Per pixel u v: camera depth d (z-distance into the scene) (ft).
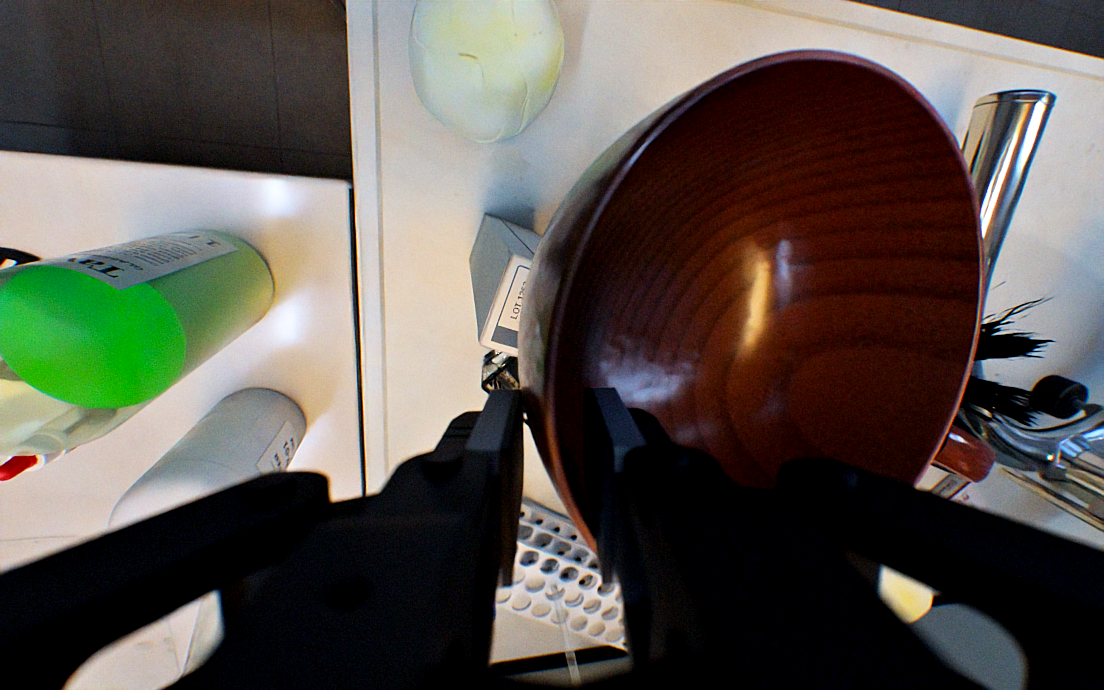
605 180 0.229
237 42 3.404
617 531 0.215
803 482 0.180
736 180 0.421
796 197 0.423
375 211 1.249
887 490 0.174
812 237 0.443
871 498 0.168
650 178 0.394
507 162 1.296
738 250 0.469
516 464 0.267
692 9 1.282
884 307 0.423
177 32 3.311
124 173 1.110
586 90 1.285
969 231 0.349
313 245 1.249
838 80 0.290
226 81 3.459
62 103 3.289
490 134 1.071
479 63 0.924
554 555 1.453
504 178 1.307
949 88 1.534
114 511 0.910
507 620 1.808
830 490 0.174
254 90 3.514
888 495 0.170
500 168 1.296
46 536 1.326
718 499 0.167
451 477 0.185
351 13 1.111
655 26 1.274
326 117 3.670
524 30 0.929
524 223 1.357
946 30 1.459
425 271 1.336
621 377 0.457
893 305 0.417
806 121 0.346
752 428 0.473
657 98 1.334
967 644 2.163
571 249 0.227
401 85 1.182
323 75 3.582
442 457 0.192
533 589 1.615
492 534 0.198
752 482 0.438
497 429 0.248
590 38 1.247
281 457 1.193
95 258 0.781
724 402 0.488
